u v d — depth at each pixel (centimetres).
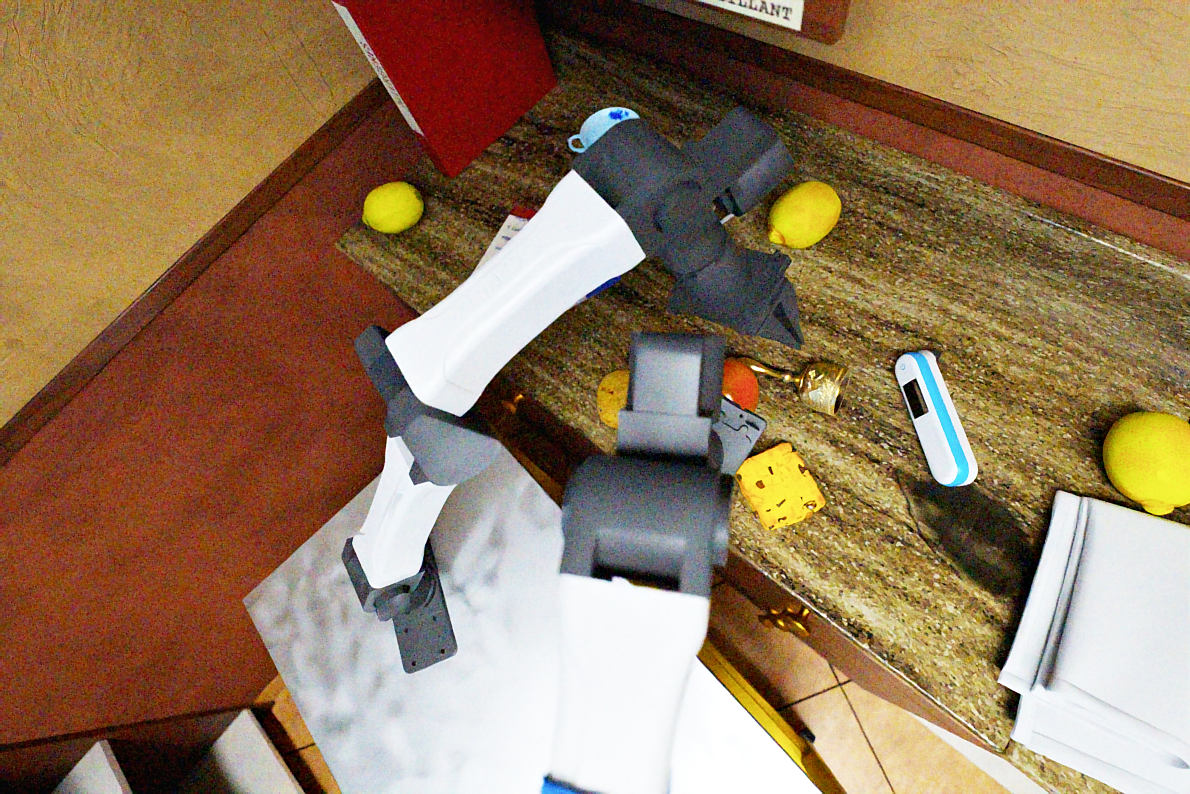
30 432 70.1
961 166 62.1
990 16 48.7
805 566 56.6
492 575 70.4
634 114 78.8
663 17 72.8
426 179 91.4
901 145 65.1
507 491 74.5
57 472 75.8
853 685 125.3
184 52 61.8
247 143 72.1
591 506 25.7
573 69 91.5
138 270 70.4
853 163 68.9
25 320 64.0
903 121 62.5
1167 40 41.9
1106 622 44.8
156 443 85.0
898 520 56.4
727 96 74.1
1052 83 49.6
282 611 74.3
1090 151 51.6
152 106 62.3
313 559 76.5
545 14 88.8
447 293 80.7
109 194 63.7
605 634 23.3
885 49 57.4
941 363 61.9
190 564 103.2
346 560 60.3
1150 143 48.1
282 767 132.8
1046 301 62.1
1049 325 61.0
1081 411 56.8
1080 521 50.6
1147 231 53.9
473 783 61.4
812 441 61.5
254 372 91.7
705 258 44.2
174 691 118.8
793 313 50.7
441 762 62.9
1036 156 55.0
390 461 48.5
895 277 67.2
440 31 73.6
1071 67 47.6
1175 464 47.2
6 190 56.7
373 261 86.4
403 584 59.9
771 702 127.3
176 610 106.6
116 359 73.9
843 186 73.0
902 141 64.6
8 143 54.9
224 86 66.6
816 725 123.7
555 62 93.2
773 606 95.4
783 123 71.2
